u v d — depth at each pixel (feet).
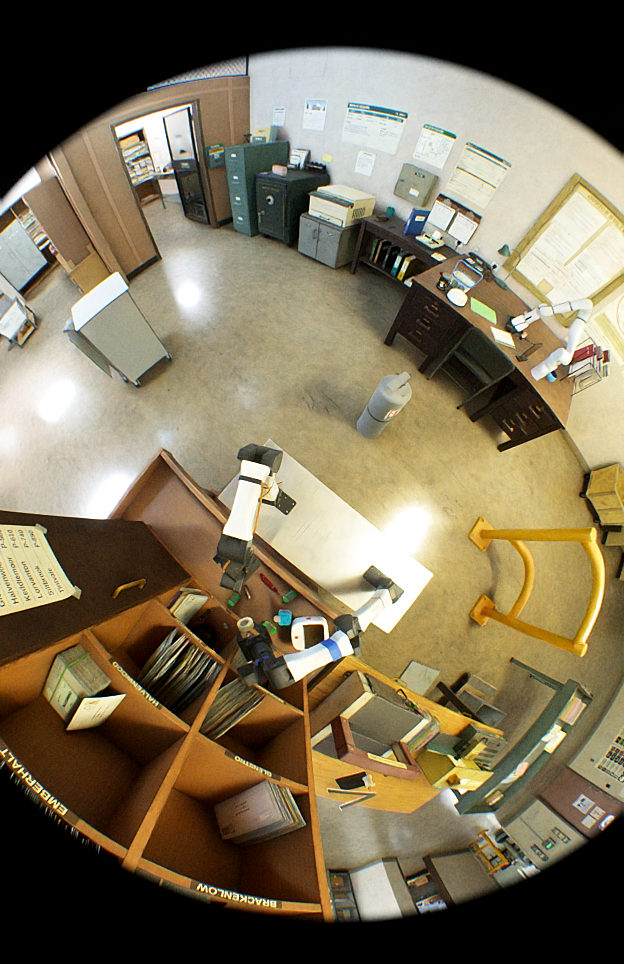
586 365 3.876
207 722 1.441
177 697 1.428
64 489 4.787
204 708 1.176
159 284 6.259
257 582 3.046
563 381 4.645
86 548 1.400
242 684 1.779
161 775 0.514
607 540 6.891
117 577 1.527
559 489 7.094
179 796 0.660
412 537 6.009
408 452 6.349
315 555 3.221
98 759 0.496
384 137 2.520
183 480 2.913
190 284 6.399
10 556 0.619
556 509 6.929
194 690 1.500
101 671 0.849
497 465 6.737
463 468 6.525
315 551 3.230
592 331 3.973
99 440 5.210
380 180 4.150
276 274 6.870
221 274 6.618
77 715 0.541
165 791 0.405
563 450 7.452
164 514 2.996
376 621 3.178
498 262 4.655
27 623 0.509
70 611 0.858
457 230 4.526
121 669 0.928
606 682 6.322
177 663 1.525
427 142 2.226
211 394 5.884
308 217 5.465
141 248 5.314
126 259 5.190
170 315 6.100
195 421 5.719
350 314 6.891
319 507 3.328
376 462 6.182
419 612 5.727
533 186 1.907
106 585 1.339
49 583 0.828
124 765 0.614
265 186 4.525
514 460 6.887
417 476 6.279
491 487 6.580
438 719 2.693
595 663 6.344
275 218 5.843
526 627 4.107
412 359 6.892
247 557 1.779
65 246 2.708
